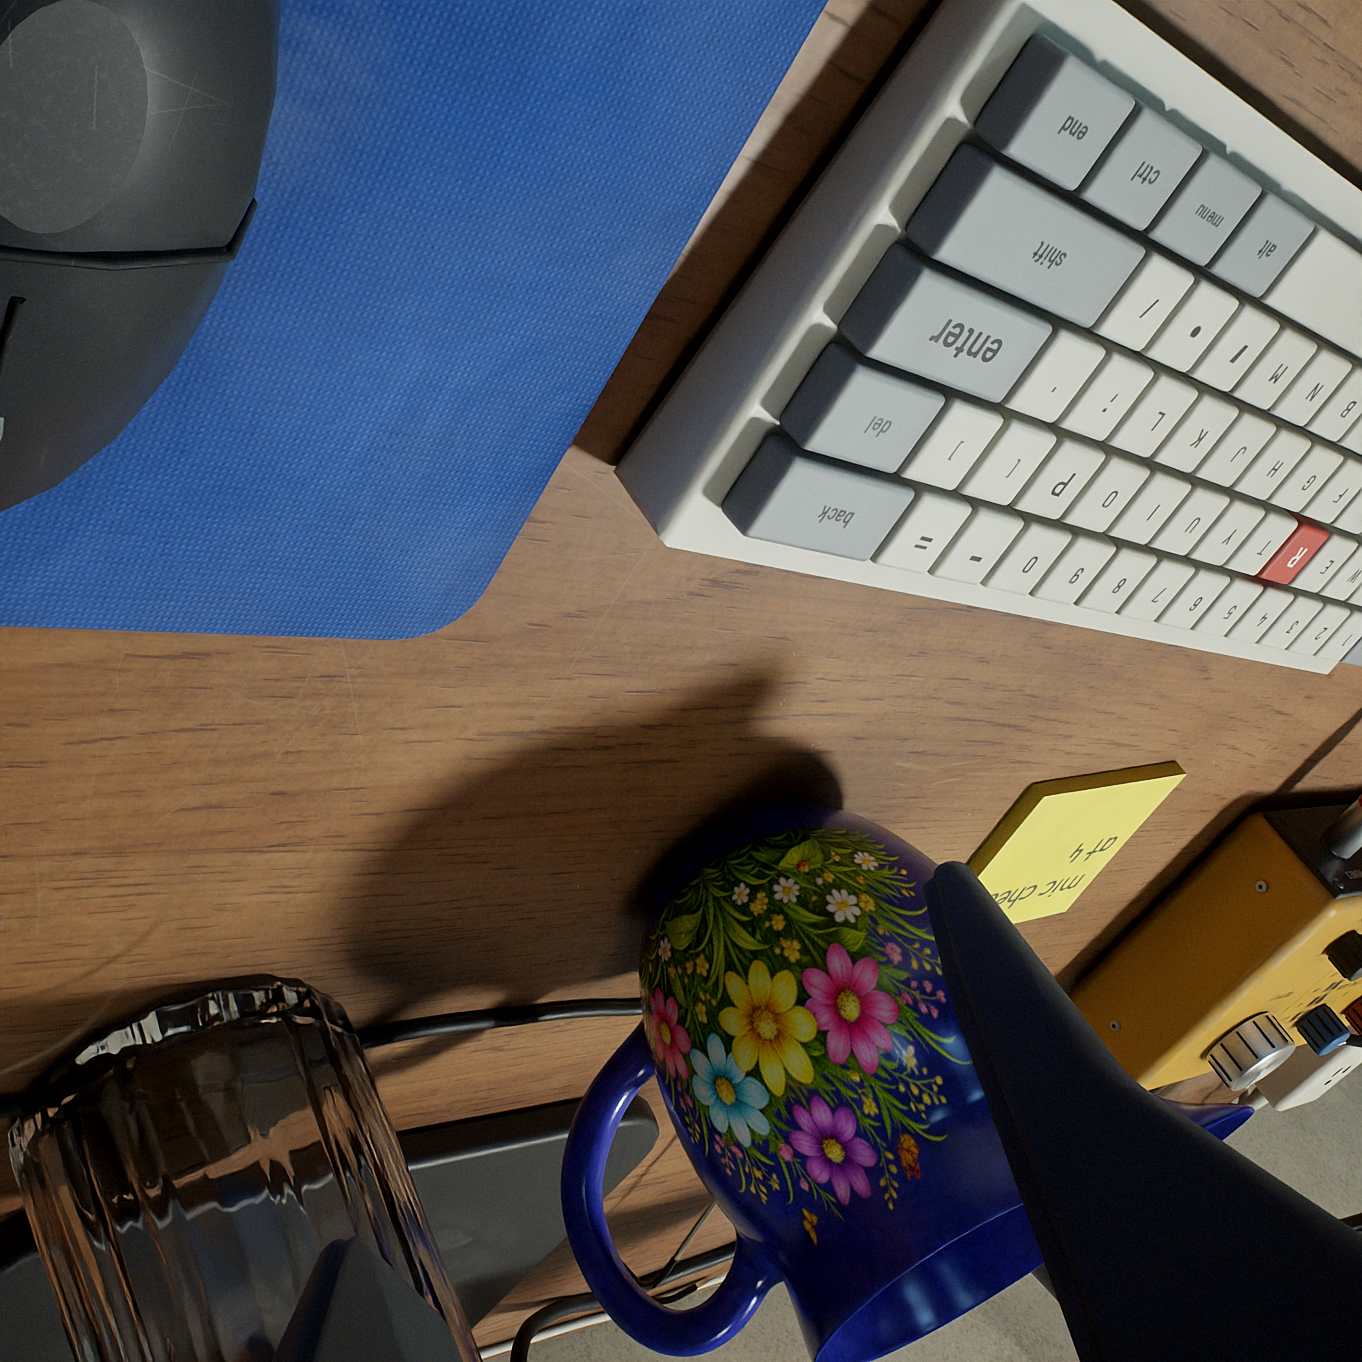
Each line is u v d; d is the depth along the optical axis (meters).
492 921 0.400
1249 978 0.621
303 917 0.356
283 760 0.312
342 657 0.299
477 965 0.413
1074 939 0.642
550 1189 0.523
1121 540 0.359
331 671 0.300
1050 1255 0.072
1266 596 0.411
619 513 0.307
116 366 0.185
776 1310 0.806
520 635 0.320
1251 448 0.354
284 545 0.265
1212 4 0.284
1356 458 0.391
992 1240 0.426
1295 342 0.333
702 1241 0.698
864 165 0.257
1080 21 0.251
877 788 0.452
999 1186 0.347
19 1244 0.386
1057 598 0.354
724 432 0.274
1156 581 0.373
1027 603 0.367
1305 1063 0.944
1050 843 0.534
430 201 0.229
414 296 0.240
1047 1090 0.080
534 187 0.236
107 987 0.339
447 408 0.260
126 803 0.299
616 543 0.314
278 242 0.222
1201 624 0.402
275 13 0.170
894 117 0.253
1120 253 0.281
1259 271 0.308
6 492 0.203
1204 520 0.365
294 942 0.362
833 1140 0.362
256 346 0.233
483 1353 0.651
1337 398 0.359
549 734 0.351
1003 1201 0.345
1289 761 0.611
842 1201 0.360
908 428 0.283
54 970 0.326
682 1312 0.402
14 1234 0.387
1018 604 0.365
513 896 0.396
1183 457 0.341
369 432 0.256
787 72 0.249
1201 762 0.565
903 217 0.260
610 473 0.298
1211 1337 0.063
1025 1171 0.077
